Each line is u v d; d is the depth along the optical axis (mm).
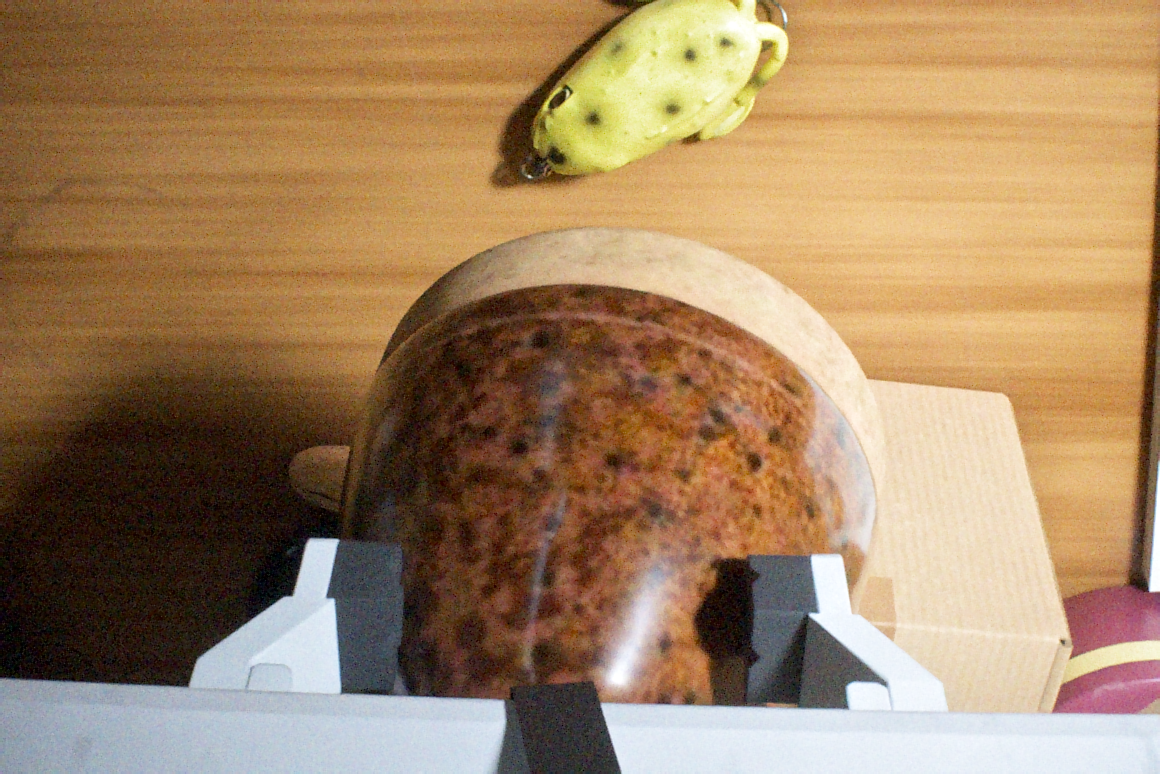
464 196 466
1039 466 500
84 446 517
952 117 446
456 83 449
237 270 482
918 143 450
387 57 447
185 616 549
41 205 475
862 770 225
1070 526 511
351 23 442
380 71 449
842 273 472
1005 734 231
